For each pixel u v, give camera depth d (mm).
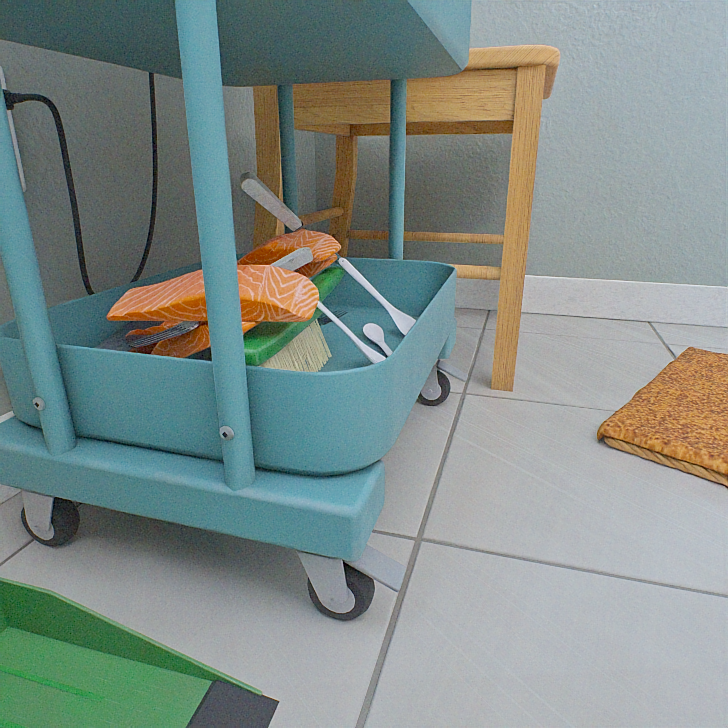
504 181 1121
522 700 331
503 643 372
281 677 348
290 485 347
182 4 249
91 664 351
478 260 1193
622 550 461
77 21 354
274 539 348
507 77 653
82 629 357
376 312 725
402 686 341
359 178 1208
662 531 484
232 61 505
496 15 1023
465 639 375
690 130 994
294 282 427
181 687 335
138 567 443
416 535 483
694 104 979
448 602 407
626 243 1093
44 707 322
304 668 355
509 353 763
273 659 361
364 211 1230
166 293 424
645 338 1019
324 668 355
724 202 1018
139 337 495
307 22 366
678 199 1039
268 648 369
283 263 481
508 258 719
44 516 442
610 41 984
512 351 761
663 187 1039
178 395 358
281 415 339
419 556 455
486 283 1193
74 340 503
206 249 291
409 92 693
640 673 348
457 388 795
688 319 1096
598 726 315
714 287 1063
